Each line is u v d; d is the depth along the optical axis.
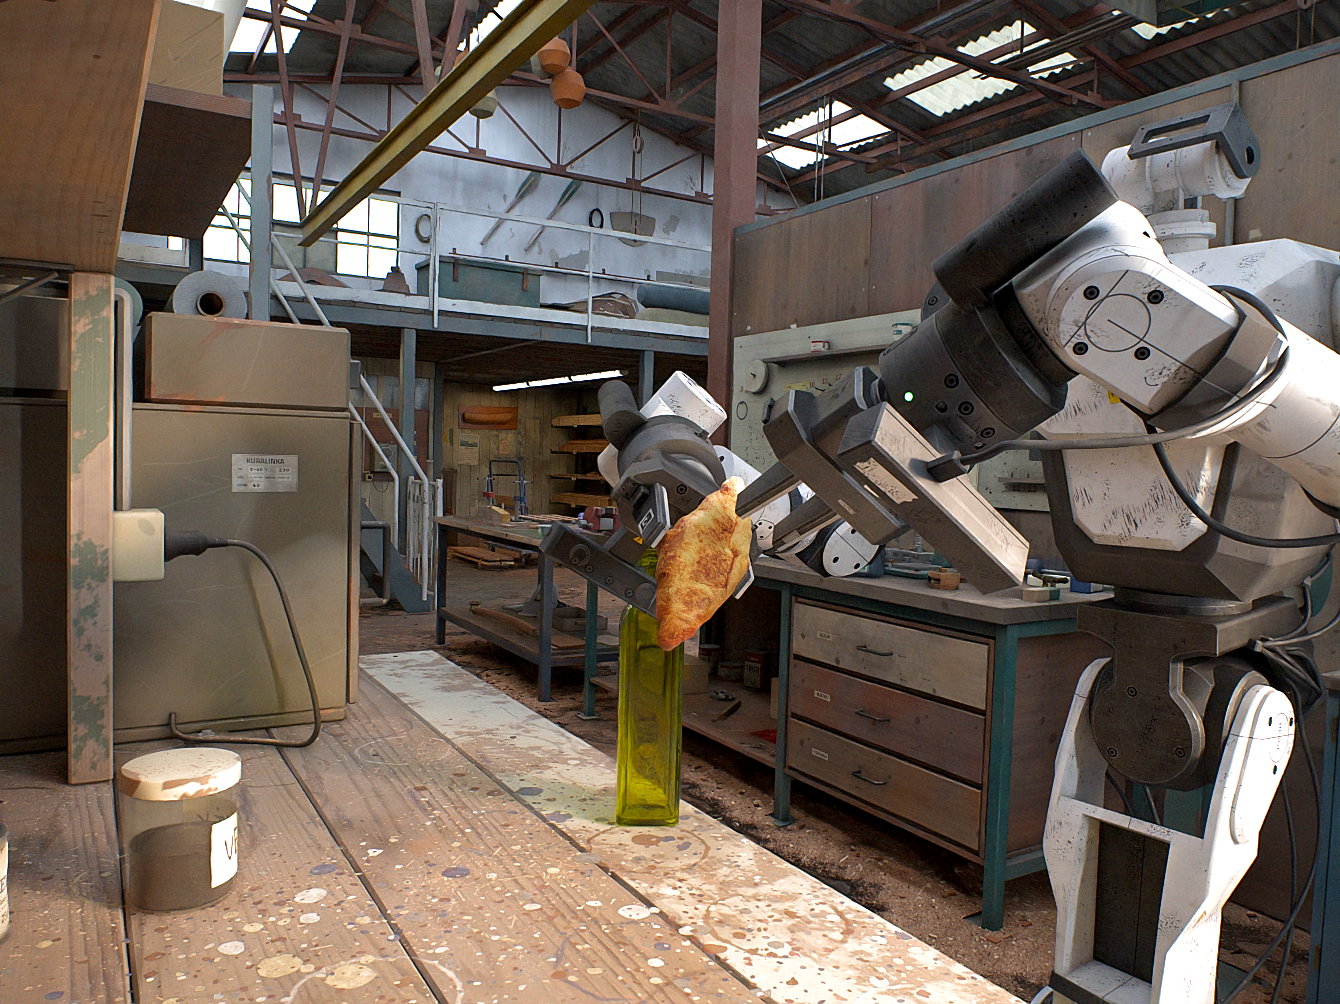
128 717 1.103
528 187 14.716
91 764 0.971
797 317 4.327
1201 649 0.835
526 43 3.157
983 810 2.506
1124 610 0.891
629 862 0.830
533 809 0.951
